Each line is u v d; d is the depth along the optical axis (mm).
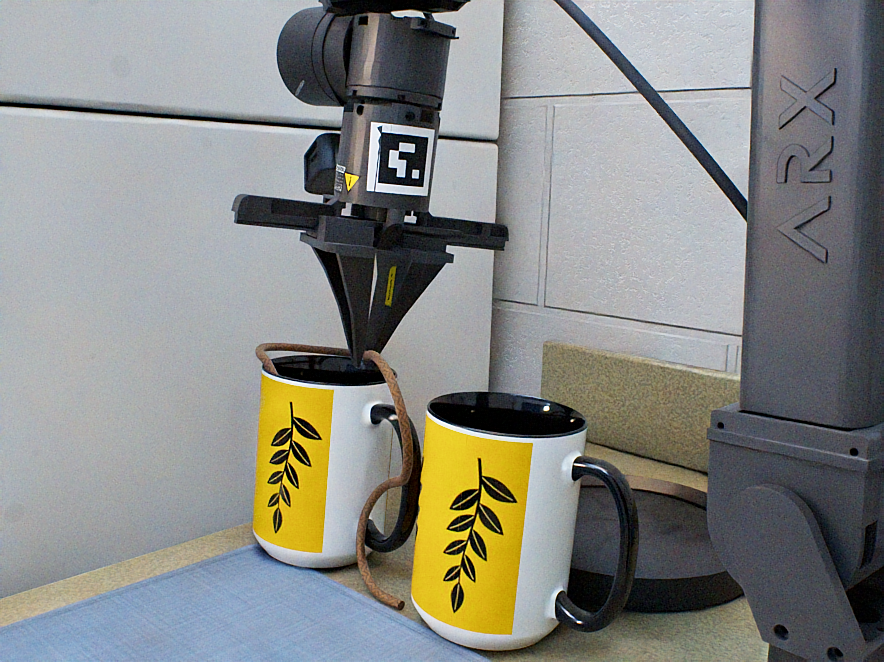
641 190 774
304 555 525
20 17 503
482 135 818
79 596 493
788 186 306
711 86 718
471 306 841
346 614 479
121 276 573
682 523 589
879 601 337
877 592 346
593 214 811
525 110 851
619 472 424
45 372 545
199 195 608
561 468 432
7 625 453
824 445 299
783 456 311
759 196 314
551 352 836
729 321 730
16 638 440
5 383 528
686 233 748
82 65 534
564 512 441
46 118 523
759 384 321
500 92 870
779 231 309
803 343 307
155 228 587
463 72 786
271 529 531
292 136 658
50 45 518
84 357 563
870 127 284
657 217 766
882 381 304
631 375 778
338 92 516
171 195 592
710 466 334
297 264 679
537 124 843
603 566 519
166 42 573
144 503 610
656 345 780
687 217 746
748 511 313
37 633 446
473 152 811
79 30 530
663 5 739
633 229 783
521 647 452
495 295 903
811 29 294
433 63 483
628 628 478
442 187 787
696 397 737
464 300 832
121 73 553
